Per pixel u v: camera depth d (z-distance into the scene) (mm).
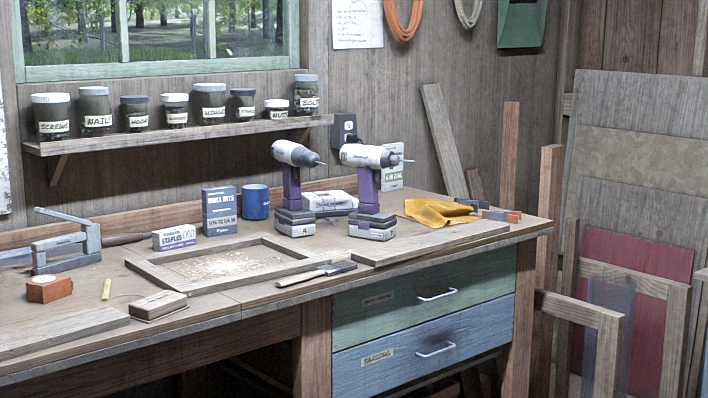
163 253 2048
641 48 3252
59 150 2000
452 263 2240
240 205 2498
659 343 3116
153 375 1685
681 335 2714
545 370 2927
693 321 3025
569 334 2948
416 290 2163
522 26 3209
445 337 2274
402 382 2189
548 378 2955
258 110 2509
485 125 3211
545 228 2449
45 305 1743
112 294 1812
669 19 3150
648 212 3137
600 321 2468
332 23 2633
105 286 1843
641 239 3151
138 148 2272
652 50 3218
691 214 3011
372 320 2075
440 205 2531
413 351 2197
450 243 2179
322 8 2601
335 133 2688
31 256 2040
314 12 2583
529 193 3471
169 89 2302
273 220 2447
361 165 2228
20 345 1490
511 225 2408
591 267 2939
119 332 1602
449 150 2938
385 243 2216
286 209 2302
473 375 3058
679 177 3051
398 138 2916
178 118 2226
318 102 2533
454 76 3049
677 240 3056
